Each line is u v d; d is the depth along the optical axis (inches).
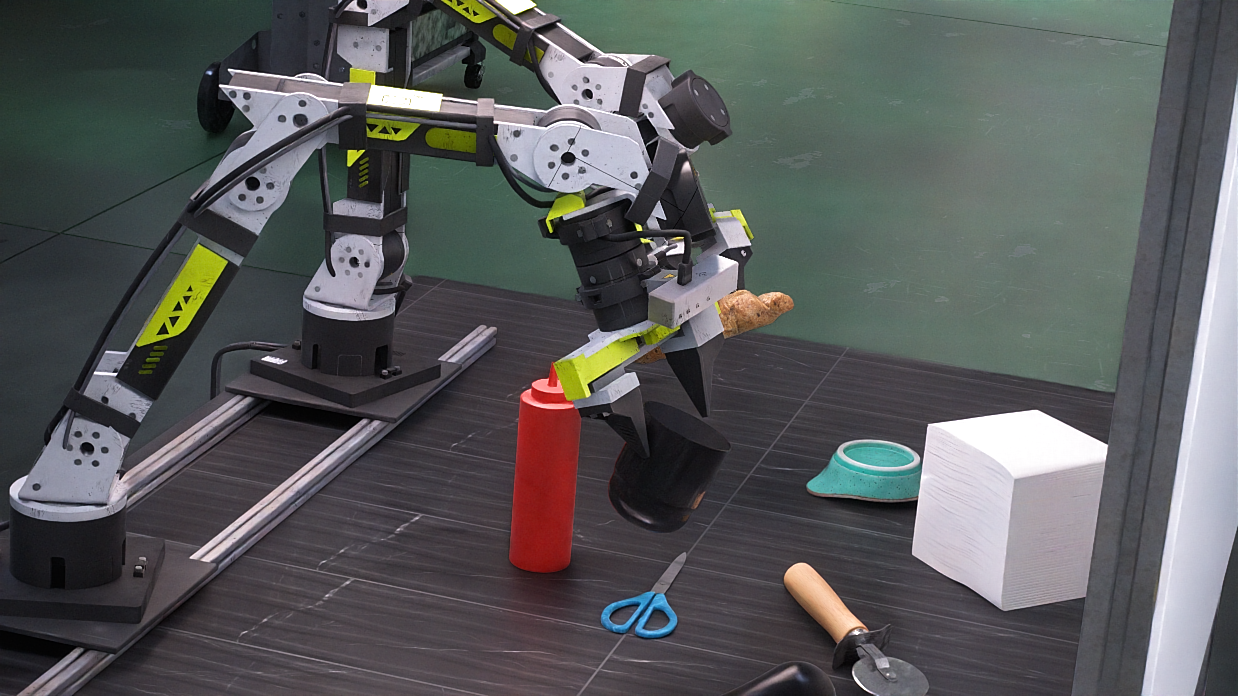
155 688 83.28
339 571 92.76
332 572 92.64
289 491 97.18
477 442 105.58
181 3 336.49
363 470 101.84
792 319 233.25
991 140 301.09
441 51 294.37
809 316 234.44
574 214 83.06
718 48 336.09
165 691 83.14
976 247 259.30
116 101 287.13
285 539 95.04
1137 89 332.07
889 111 310.71
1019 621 93.22
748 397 113.06
